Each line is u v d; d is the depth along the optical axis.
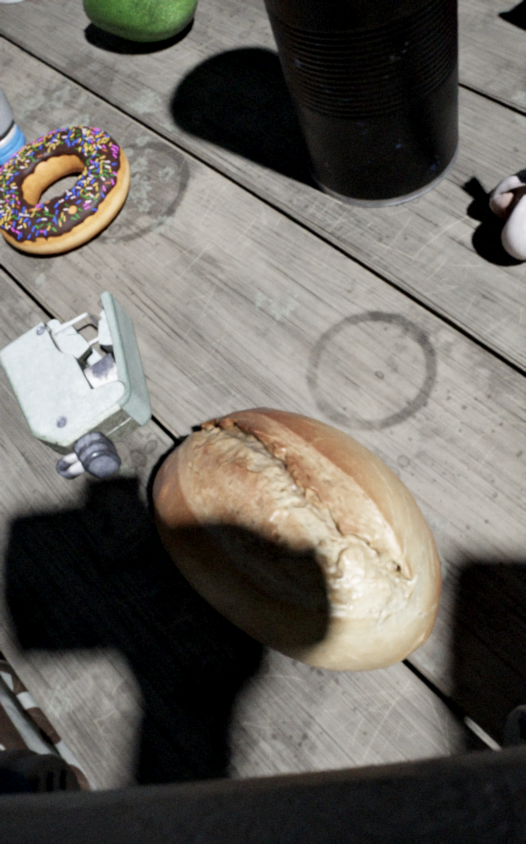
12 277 1.214
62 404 0.368
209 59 0.506
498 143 0.410
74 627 0.349
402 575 0.264
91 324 0.427
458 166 0.410
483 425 0.341
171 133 0.482
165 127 0.486
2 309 0.451
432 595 0.278
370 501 0.266
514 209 0.345
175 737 0.315
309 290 0.398
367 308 0.384
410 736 0.292
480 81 0.434
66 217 0.429
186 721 0.317
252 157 0.453
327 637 0.259
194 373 0.394
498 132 0.414
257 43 0.501
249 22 0.514
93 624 0.347
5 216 0.440
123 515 0.368
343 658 0.267
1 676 1.016
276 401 0.374
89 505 0.375
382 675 0.305
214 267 0.422
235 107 0.477
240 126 0.468
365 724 0.298
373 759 0.292
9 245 0.475
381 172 0.383
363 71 0.320
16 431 0.408
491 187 0.398
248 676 0.319
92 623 0.347
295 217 0.426
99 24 0.513
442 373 0.358
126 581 0.352
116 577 0.355
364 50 0.309
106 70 0.532
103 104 0.514
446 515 0.328
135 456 0.381
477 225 0.390
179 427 0.382
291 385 0.376
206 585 0.277
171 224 0.445
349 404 0.363
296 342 0.386
